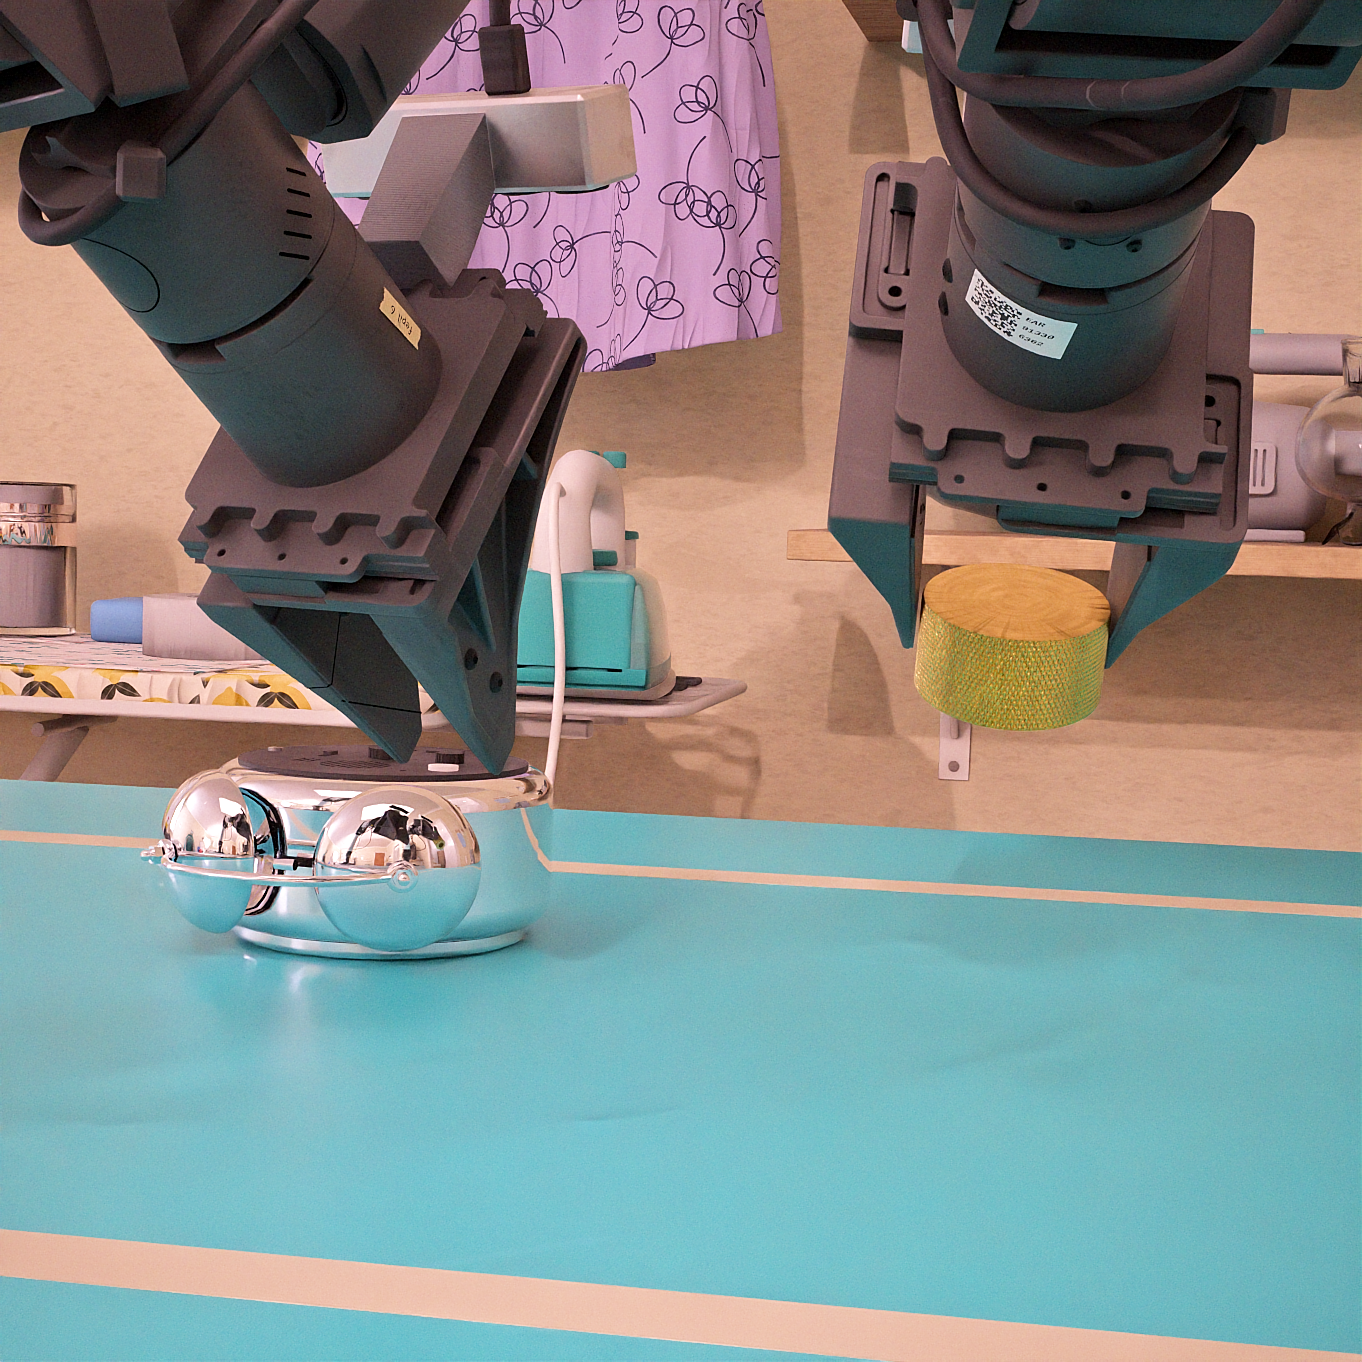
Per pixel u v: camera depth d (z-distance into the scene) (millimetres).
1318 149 1692
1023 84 486
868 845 1122
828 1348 452
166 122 553
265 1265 491
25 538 1736
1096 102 461
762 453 1780
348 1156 573
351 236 601
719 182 1537
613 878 1003
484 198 666
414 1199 540
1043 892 998
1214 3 455
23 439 1890
